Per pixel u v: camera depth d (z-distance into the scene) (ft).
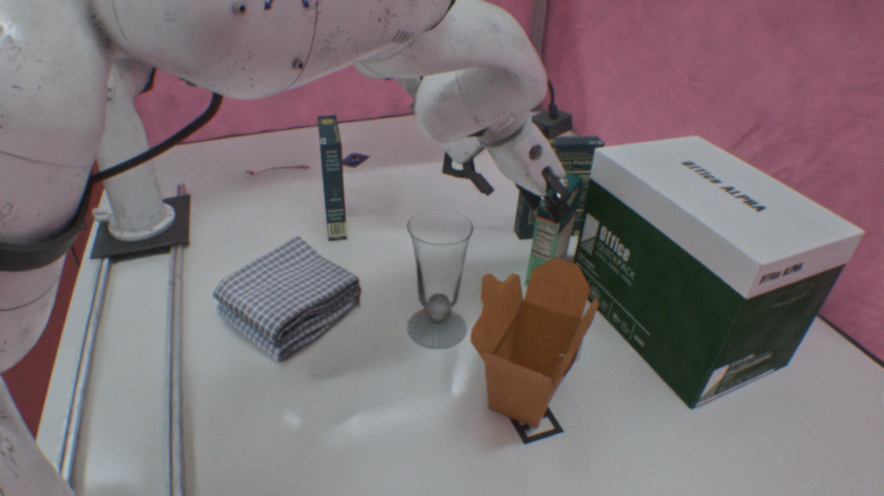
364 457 2.013
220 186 3.760
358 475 1.947
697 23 3.159
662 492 1.892
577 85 4.566
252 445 2.033
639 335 2.461
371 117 4.847
